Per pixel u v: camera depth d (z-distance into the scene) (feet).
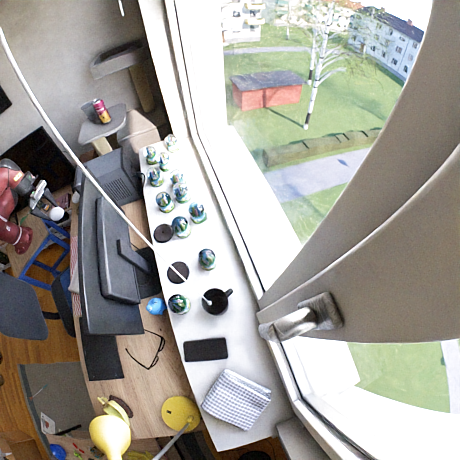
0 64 1.621
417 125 0.189
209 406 1.593
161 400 2.080
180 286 2.373
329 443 0.704
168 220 2.777
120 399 2.044
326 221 0.516
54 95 3.089
